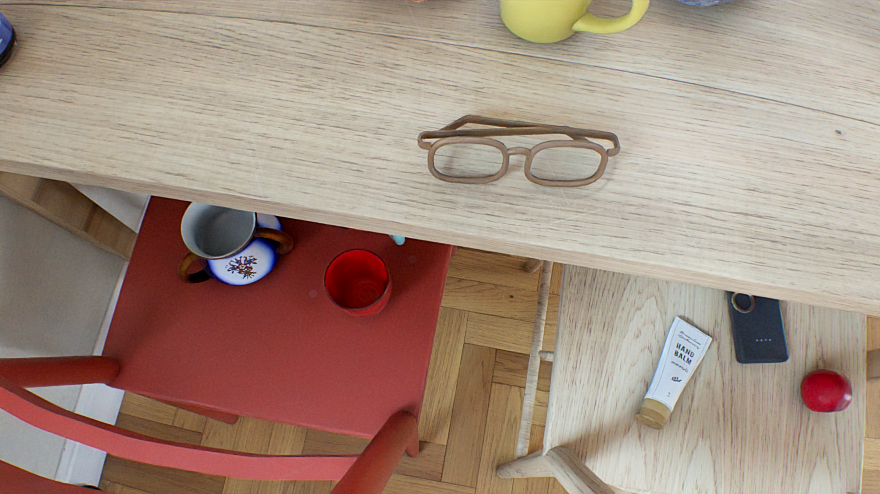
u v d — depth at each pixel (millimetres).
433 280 645
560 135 376
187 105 382
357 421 590
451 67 395
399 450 428
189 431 1009
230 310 630
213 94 386
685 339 613
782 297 361
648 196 361
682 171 368
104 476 975
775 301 623
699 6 420
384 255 655
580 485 438
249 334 621
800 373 609
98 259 913
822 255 348
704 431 588
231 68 393
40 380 473
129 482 974
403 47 400
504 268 1126
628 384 605
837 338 623
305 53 398
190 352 613
